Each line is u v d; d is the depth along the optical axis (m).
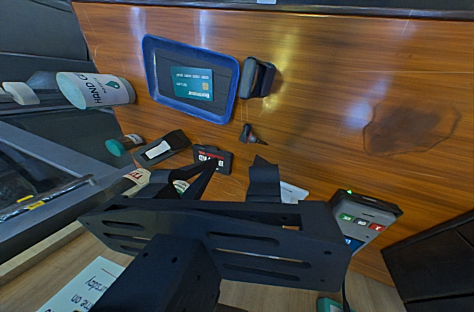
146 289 0.051
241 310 0.116
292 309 0.310
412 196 0.234
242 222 0.055
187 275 0.057
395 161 0.215
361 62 0.172
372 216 0.236
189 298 0.057
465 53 0.143
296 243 0.053
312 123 0.228
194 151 0.336
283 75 0.207
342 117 0.209
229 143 0.308
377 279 0.378
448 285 0.201
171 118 0.328
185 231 0.067
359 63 0.173
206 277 0.070
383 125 0.196
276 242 0.058
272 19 0.179
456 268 0.201
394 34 0.152
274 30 0.184
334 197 0.272
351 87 0.187
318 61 0.185
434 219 0.241
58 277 0.303
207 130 0.310
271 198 0.075
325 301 0.303
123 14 0.240
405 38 0.151
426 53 0.151
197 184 0.150
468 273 0.189
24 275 0.299
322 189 0.288
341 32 0.164
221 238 0.065
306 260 0.057
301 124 0.234
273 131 0.258
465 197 0.209
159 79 0.278
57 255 0.334
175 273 0.054
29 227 0.344
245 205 0.075
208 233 0.066
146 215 0.067
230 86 0.238
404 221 0.262
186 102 0.284
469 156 0.183
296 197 0.306
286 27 0.178
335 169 0.255
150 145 0.344
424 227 0.255
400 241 0.289
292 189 0.298
